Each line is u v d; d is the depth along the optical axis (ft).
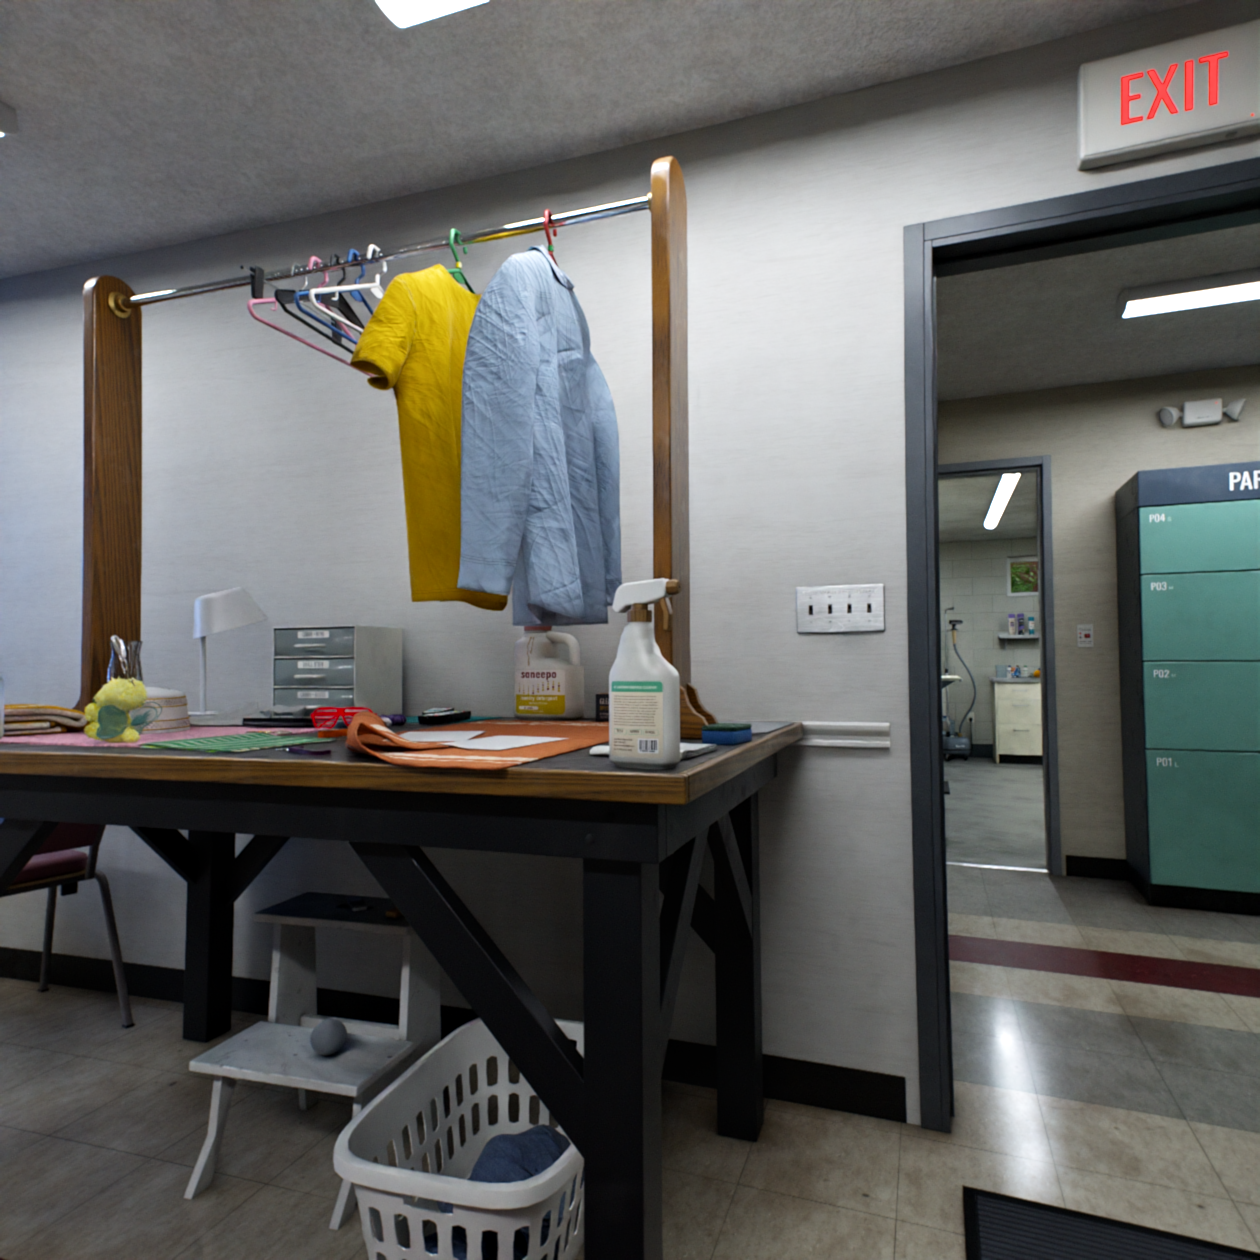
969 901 12.348
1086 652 13.867
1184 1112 6.673
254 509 8.776
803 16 6.067
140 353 7.314
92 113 7.134
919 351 6.552
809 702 6.789
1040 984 9.206
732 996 6.265
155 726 5.861
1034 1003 8.698
